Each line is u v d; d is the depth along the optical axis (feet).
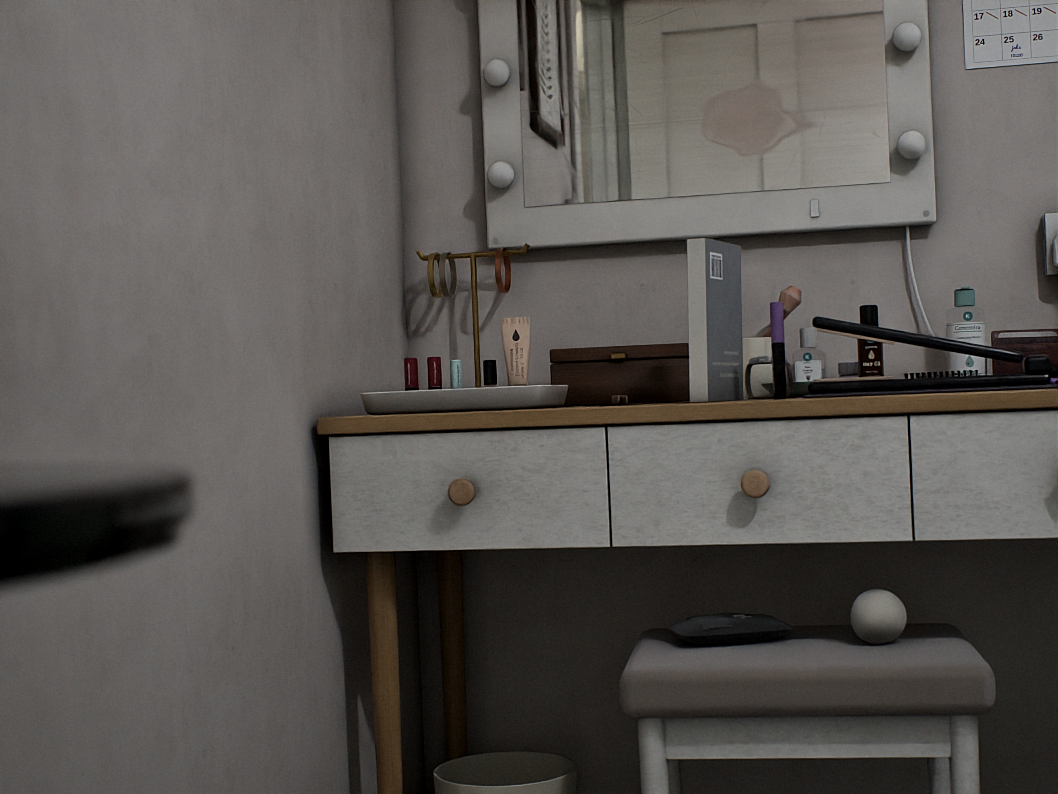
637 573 7.544
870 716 5.686
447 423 6.234
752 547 7.424
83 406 4.536
